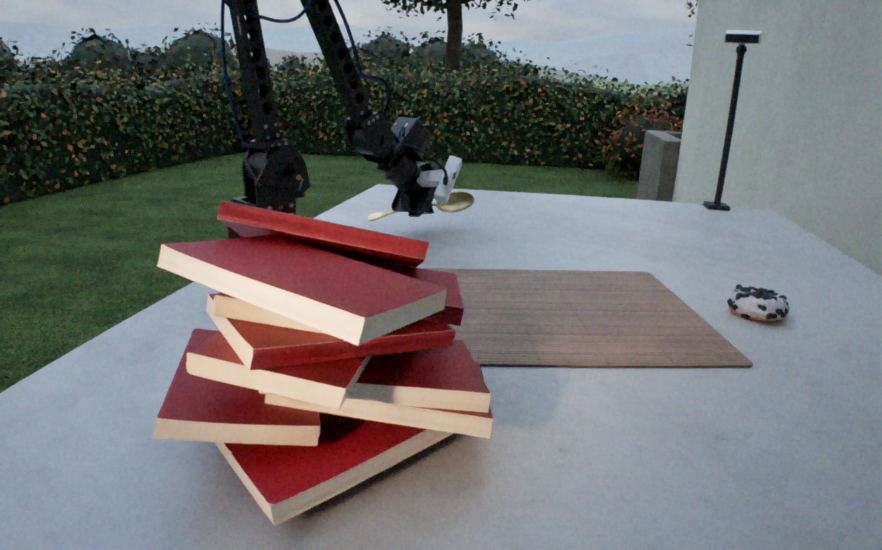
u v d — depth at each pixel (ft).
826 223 4.539
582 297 2.552
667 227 3.973
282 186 2.729
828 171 4.559
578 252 3.299
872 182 3.789
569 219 4.147
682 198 10.878
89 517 1.173
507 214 4.275
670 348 2.054
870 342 2.128
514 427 1.572
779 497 1.277
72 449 1.403
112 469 1.339
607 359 1.963
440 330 1.460
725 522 1.206
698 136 9.884
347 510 1.247
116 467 1.347
